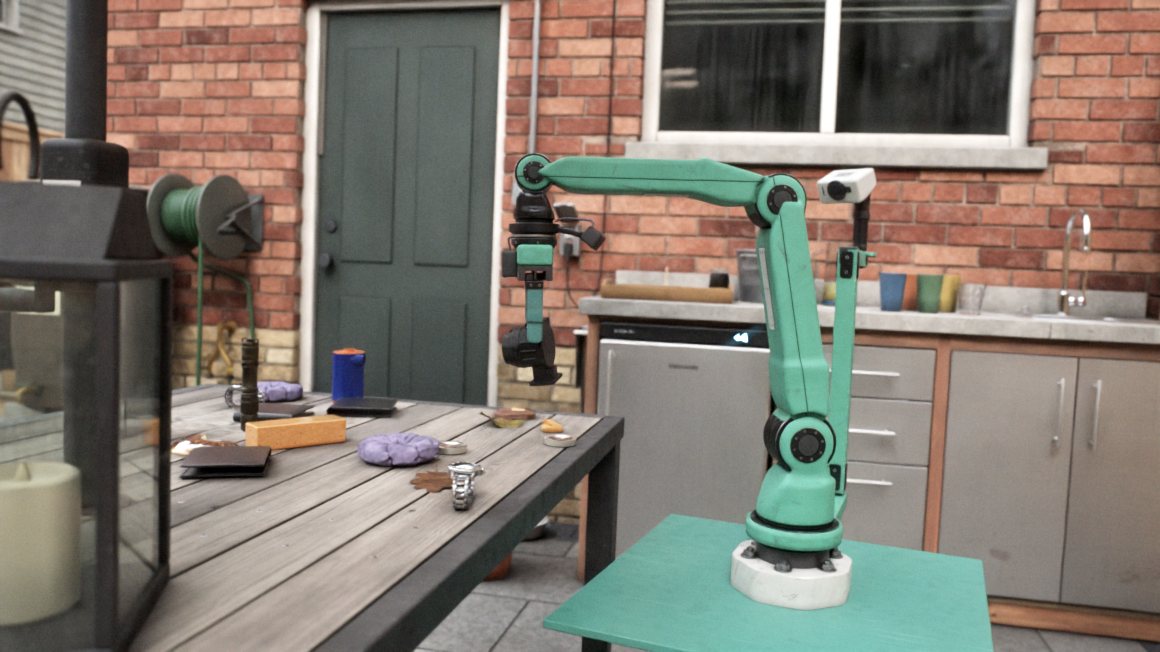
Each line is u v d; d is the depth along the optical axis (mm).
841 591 1159
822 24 4213
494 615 2440
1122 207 2895
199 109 3611
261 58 3539
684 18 4353
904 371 2494
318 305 3634
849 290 1387
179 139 3643
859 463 2533
